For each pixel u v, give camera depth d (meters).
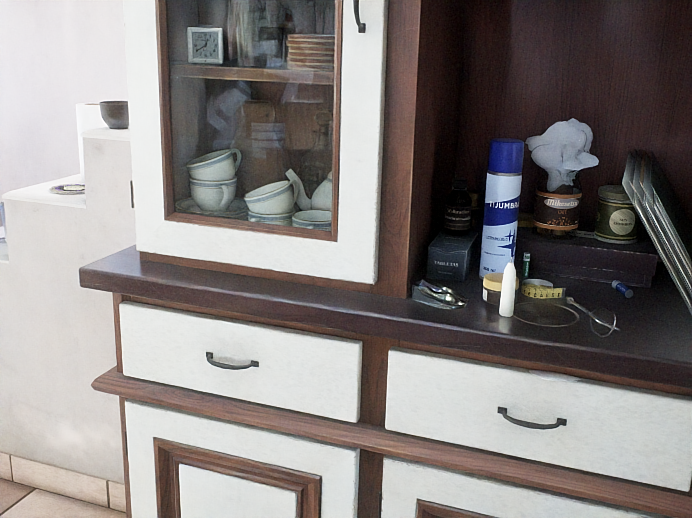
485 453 1.186
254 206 1.336
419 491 1.239
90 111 2.047
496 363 1.158
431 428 1.202
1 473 2.266
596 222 1.367
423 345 1.193
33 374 2.130
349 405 1.243
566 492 1.139
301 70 1.216
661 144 1.397
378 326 1.155
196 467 1.397
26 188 2.050
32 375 2.132
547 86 1.440
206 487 1.398
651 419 1.076
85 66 2.724
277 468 1.322
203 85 1.473
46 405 2.143
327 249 1.220
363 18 1.104
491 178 1.269
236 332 1.284
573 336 1.087
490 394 1.152
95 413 2.086
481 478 1.198
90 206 1.913
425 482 1.231
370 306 1.182
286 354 1.260
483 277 1.318
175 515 1.448
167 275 1.299
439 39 1.298
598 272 1.323
